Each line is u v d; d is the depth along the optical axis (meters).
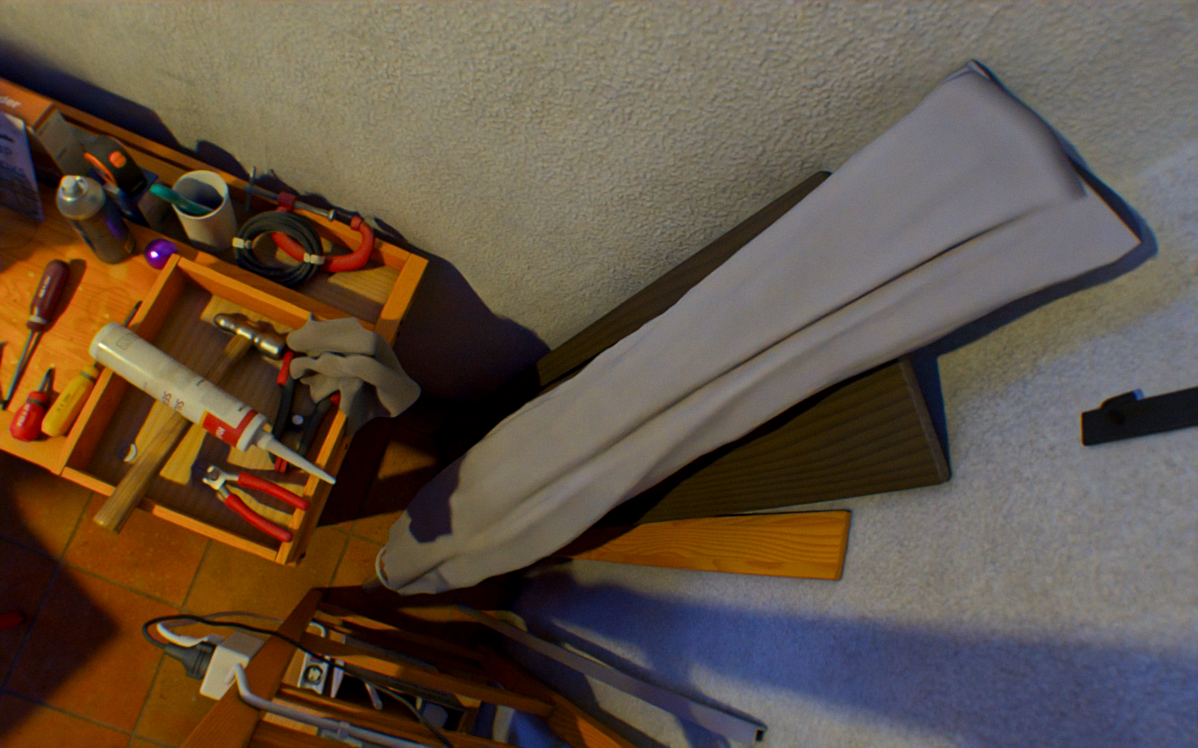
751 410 0.575
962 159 0.399
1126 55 0.346
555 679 1.150
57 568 1.224
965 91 0.395
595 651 1.046
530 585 1.532
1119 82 0.366
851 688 0.522
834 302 0.475
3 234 0.661
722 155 0.576
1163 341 0.374
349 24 0.537
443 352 1.324
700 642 0.776
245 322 0.738
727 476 0.741
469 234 0.848
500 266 0.910
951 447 0.535
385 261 0.894
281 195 0.800
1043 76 0.388
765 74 0.473
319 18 0.537
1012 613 0.411
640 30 0.471
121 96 0.731
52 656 1.171
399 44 0.551
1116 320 0.416
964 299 0.422
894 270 0.439
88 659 1.200
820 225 0.473
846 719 0.510
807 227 0.485
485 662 1.437
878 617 0.532
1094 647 0.343
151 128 0.789
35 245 0.675
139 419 0.676
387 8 0.511
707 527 0.824
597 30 0.483
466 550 0.950
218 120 0.737
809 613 0.619
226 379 0.730
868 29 0.406
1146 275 0.401
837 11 0.401
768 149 0.551
